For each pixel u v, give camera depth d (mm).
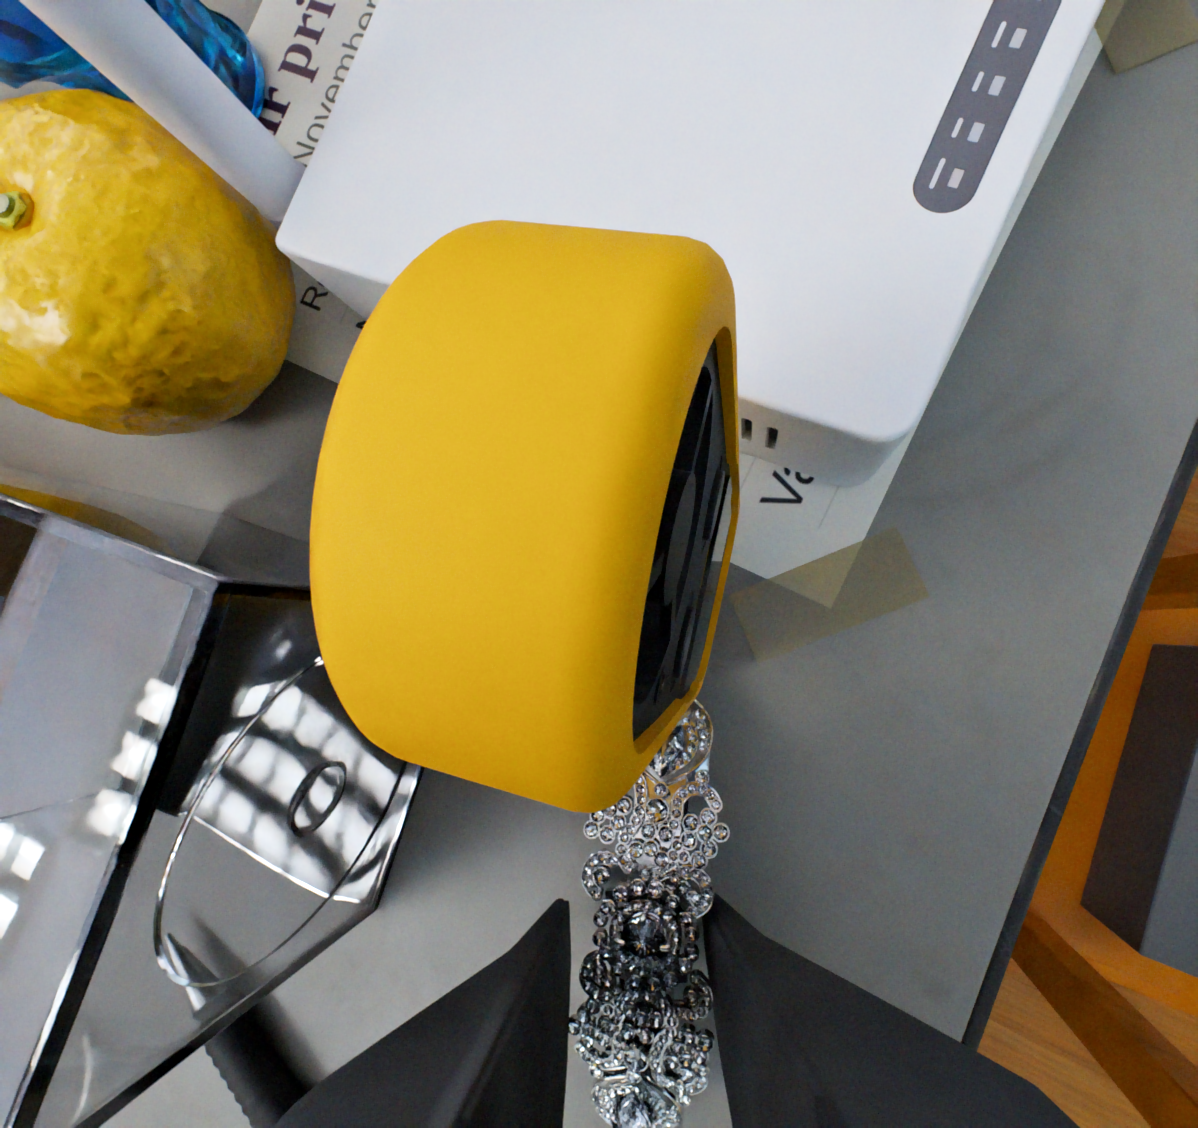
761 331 107
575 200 116
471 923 142
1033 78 102
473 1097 65
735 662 137
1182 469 123
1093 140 133
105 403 129
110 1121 154
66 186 117
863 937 126
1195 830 567
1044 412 129
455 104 123
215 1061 141
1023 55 103
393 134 125
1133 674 676
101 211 117
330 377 164
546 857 140
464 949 142
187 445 171
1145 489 124
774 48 111
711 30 114
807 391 104
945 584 130
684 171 112
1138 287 128
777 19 112
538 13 122
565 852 140
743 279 108
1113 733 674
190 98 108
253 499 165
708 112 113
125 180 118
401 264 122
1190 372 125
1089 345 129
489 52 123
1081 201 132
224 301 130
